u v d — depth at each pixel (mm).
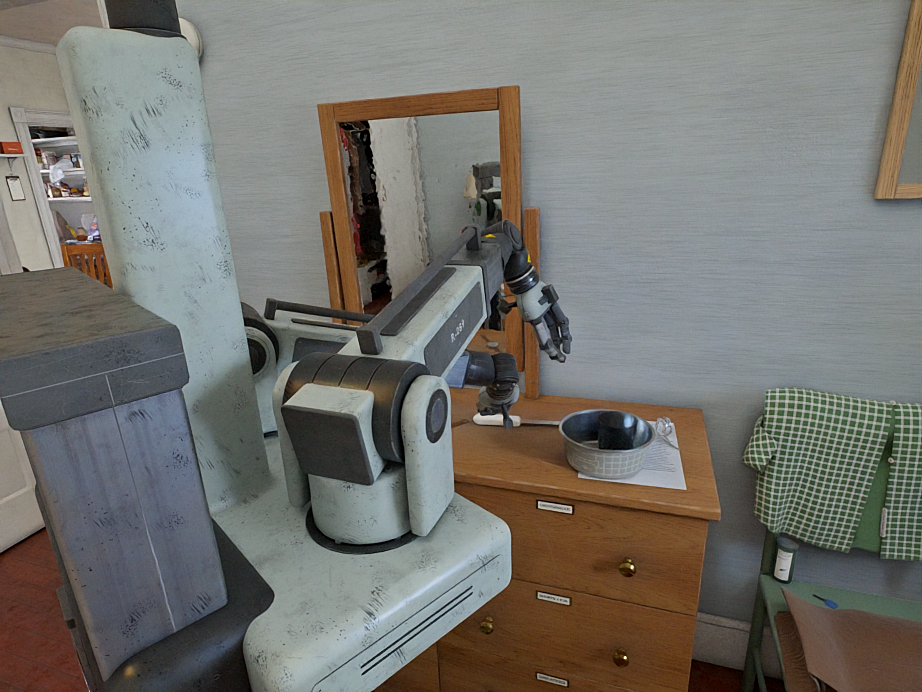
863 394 1297
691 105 1227
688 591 1093
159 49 498
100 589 404
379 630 478
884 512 1247
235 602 479
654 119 1260
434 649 1384
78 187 6960
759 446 1287
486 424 1372
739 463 1446
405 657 508
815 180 1195
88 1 4303
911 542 1250
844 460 1240
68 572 390
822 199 1202
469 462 1210
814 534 1306
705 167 1257
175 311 554
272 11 1478
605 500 1076
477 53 1341
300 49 1486
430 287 711
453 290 701
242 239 1746
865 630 1178
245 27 1518
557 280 1453
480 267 763
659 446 1238
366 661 472
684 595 1099
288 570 529
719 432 1438
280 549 559
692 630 1119
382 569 524
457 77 1374
